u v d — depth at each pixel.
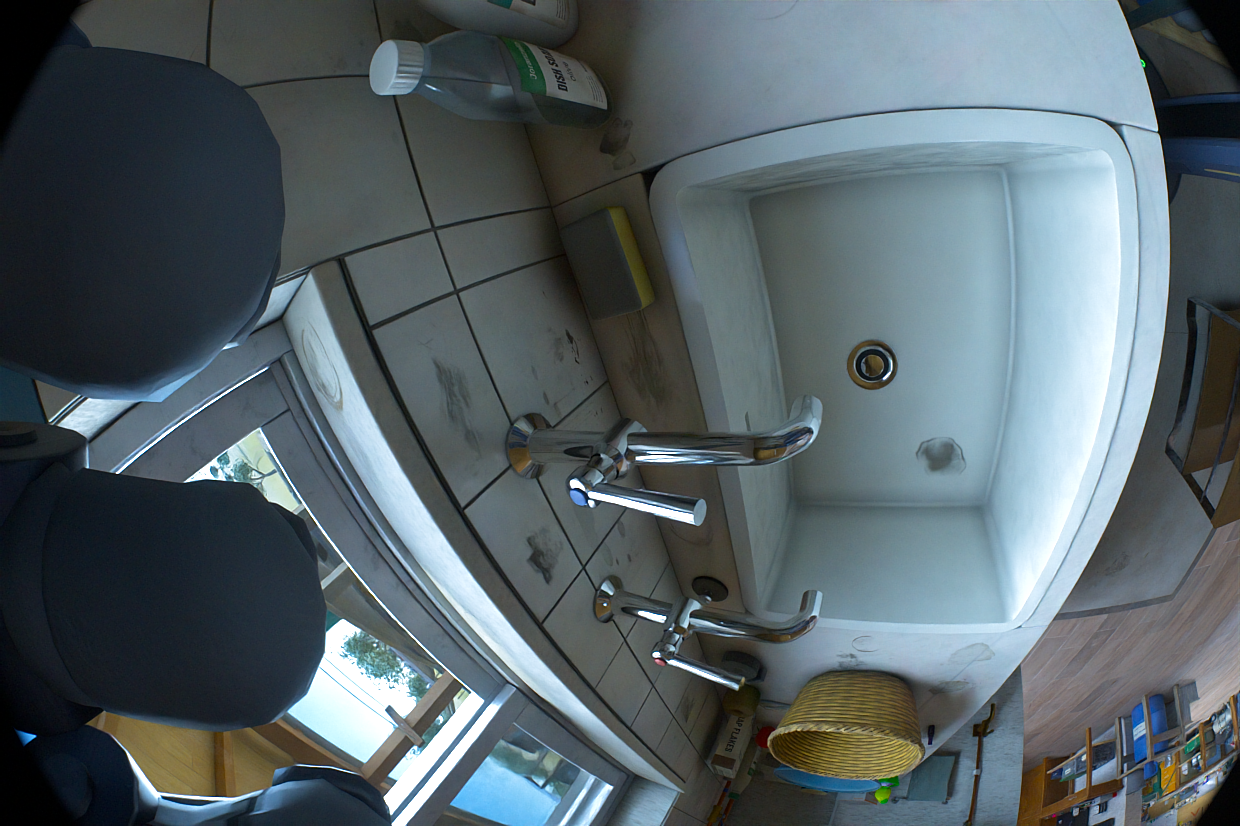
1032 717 1.324
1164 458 0.511
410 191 0.232
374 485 0.286
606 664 0.424
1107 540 0.765
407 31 0.191
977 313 0.398
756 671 0.613
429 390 0.258
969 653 0.389
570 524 0.385
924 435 0.523
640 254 0.347
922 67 0.157
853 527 0.605
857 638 0.480
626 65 0.255
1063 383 0.256
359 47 0.161
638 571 0.492
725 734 0.725
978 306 0.393
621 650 0.454
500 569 0.307
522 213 0.331
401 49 0.119
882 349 0.499
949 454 0.512
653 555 0.527
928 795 0.697
